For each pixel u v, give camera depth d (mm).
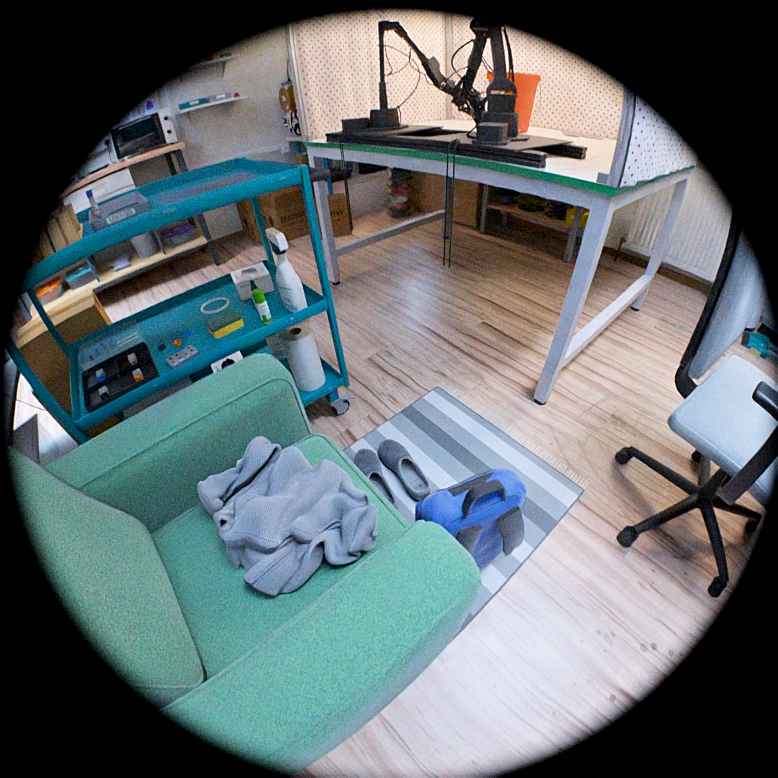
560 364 1233
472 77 1129
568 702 701
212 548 610
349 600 389
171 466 620
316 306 1009
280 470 620
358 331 1825
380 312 1946
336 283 2205
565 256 2271
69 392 1059
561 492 1099
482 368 1559
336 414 1375
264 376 693
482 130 940
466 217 2800
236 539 538
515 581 923
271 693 321
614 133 1482
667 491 1070
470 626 852
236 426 677
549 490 1108
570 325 1091
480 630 843
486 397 1429
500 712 706
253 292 916
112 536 465
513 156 942
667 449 1186
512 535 746
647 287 1718
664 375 1462
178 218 655
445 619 388
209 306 1110
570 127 1618
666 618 800
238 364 715
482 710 714
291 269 962
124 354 926
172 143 2055
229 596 542
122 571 424
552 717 682
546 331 1734
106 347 989
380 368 1600
